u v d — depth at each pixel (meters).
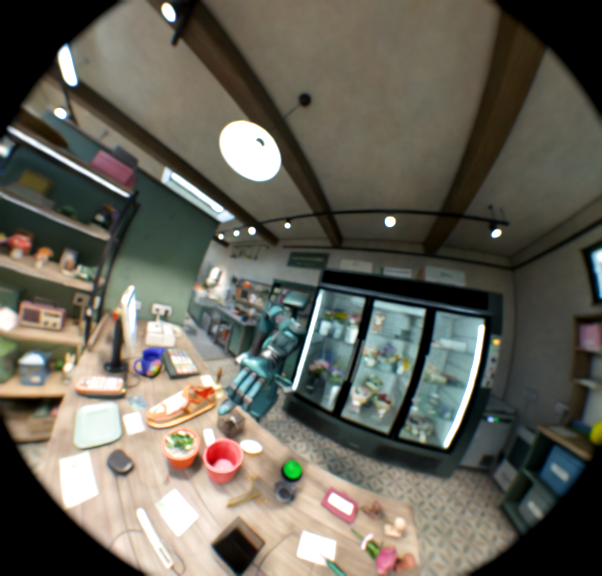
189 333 2.535
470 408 0.565
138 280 0.718
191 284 1.142
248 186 1.766
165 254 0.891
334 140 0.922
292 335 0.461
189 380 0.496
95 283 0.333
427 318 1.030
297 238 3.152
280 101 0.646
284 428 1.109
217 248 5.299
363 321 1.311
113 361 0.271
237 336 2.366
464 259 1.458
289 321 0.540
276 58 0.339
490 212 0.805
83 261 0.347
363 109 0.602
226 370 1.878
